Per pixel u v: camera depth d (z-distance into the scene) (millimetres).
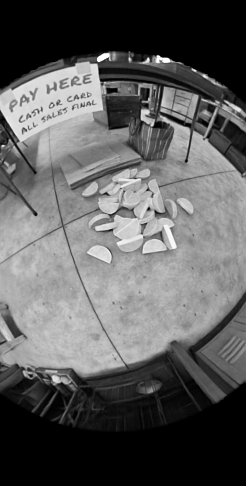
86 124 1220
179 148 891
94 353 448
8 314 510
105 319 511
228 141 689
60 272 592
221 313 448
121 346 459
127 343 463
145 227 639
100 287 561
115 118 900
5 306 502
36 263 613
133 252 603
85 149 785
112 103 674
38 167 907
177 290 530
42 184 807
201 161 829
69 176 701
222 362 156
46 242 647
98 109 241
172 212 615
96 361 428
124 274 574
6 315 506
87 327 500
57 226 673
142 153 777
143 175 722
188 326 460
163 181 734
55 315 521
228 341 242
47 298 551
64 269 596
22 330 479
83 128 1156
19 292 561
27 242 657
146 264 581
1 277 593
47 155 969
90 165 703
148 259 588
